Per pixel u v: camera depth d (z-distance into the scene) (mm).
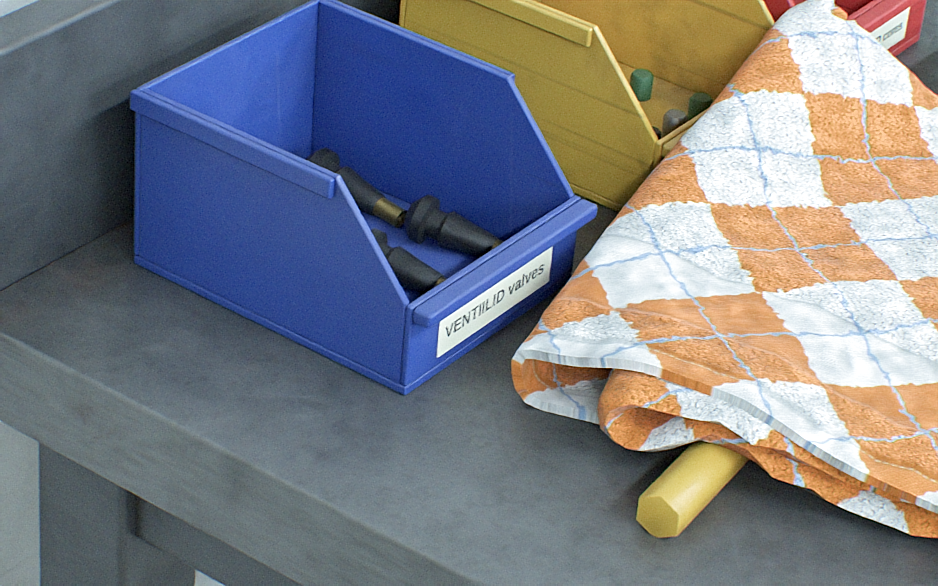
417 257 1026
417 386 958
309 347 973
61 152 987
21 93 955
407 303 936
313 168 936
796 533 904
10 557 1127
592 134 1065
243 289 982
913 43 1221
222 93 1016
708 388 908
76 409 959
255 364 964
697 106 1128
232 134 951
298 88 1057
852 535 905
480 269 959
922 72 1199
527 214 1024
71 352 961
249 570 993
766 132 1035
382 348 951
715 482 908
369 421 939
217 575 1005
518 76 1077
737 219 1004
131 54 999
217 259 984
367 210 1044
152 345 969
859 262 993
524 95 1079
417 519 894
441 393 957
